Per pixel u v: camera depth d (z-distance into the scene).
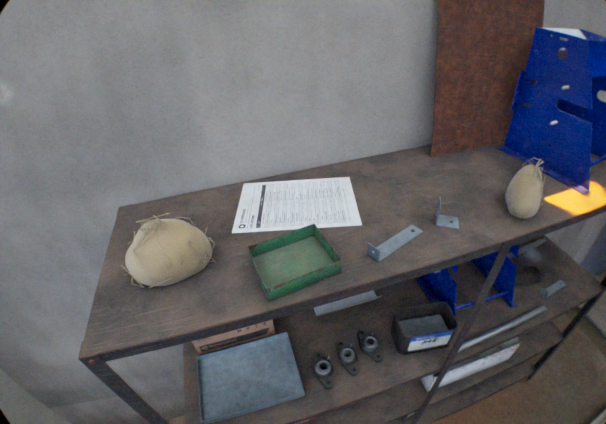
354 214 0.733
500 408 1.564
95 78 0.643
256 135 0.837
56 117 0.660
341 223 0.709
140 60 0.653
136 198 0.839
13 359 1.046
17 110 0.621
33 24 0.538
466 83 0.853
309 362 1.029
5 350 1.008
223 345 1.069
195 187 0.873
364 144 0.953
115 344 0.493
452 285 1.065
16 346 1.013
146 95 0.699
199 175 0.855
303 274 0.595
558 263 1.284
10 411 1.005
